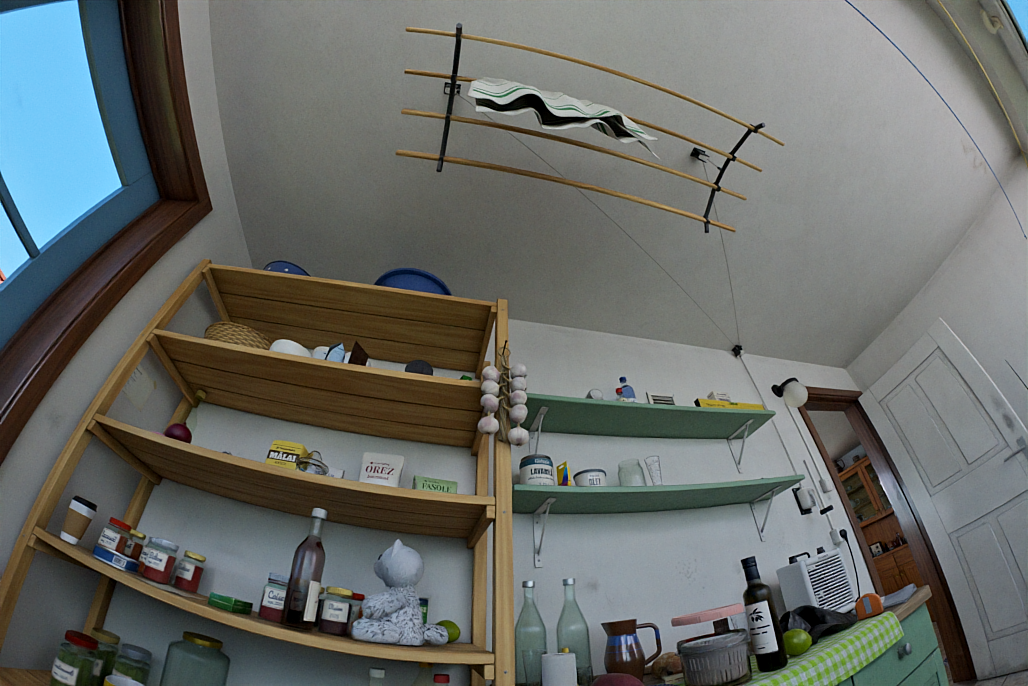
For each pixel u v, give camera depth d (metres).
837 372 1.949
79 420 0.548
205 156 0.930
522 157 1.122
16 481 0.342
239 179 1.115
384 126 1.034
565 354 1.552
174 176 0.864
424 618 0.680
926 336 1.313
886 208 1.128
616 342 1.677
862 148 0.965
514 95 0.626
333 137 1.046
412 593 0.617
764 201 1.186
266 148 1.046
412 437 1.098
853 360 1.940
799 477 1.031
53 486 0.412
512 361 1.464
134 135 0.710
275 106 0.947
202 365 0.860
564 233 1.329
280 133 1.015
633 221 1.285
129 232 0.769
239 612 0.478
